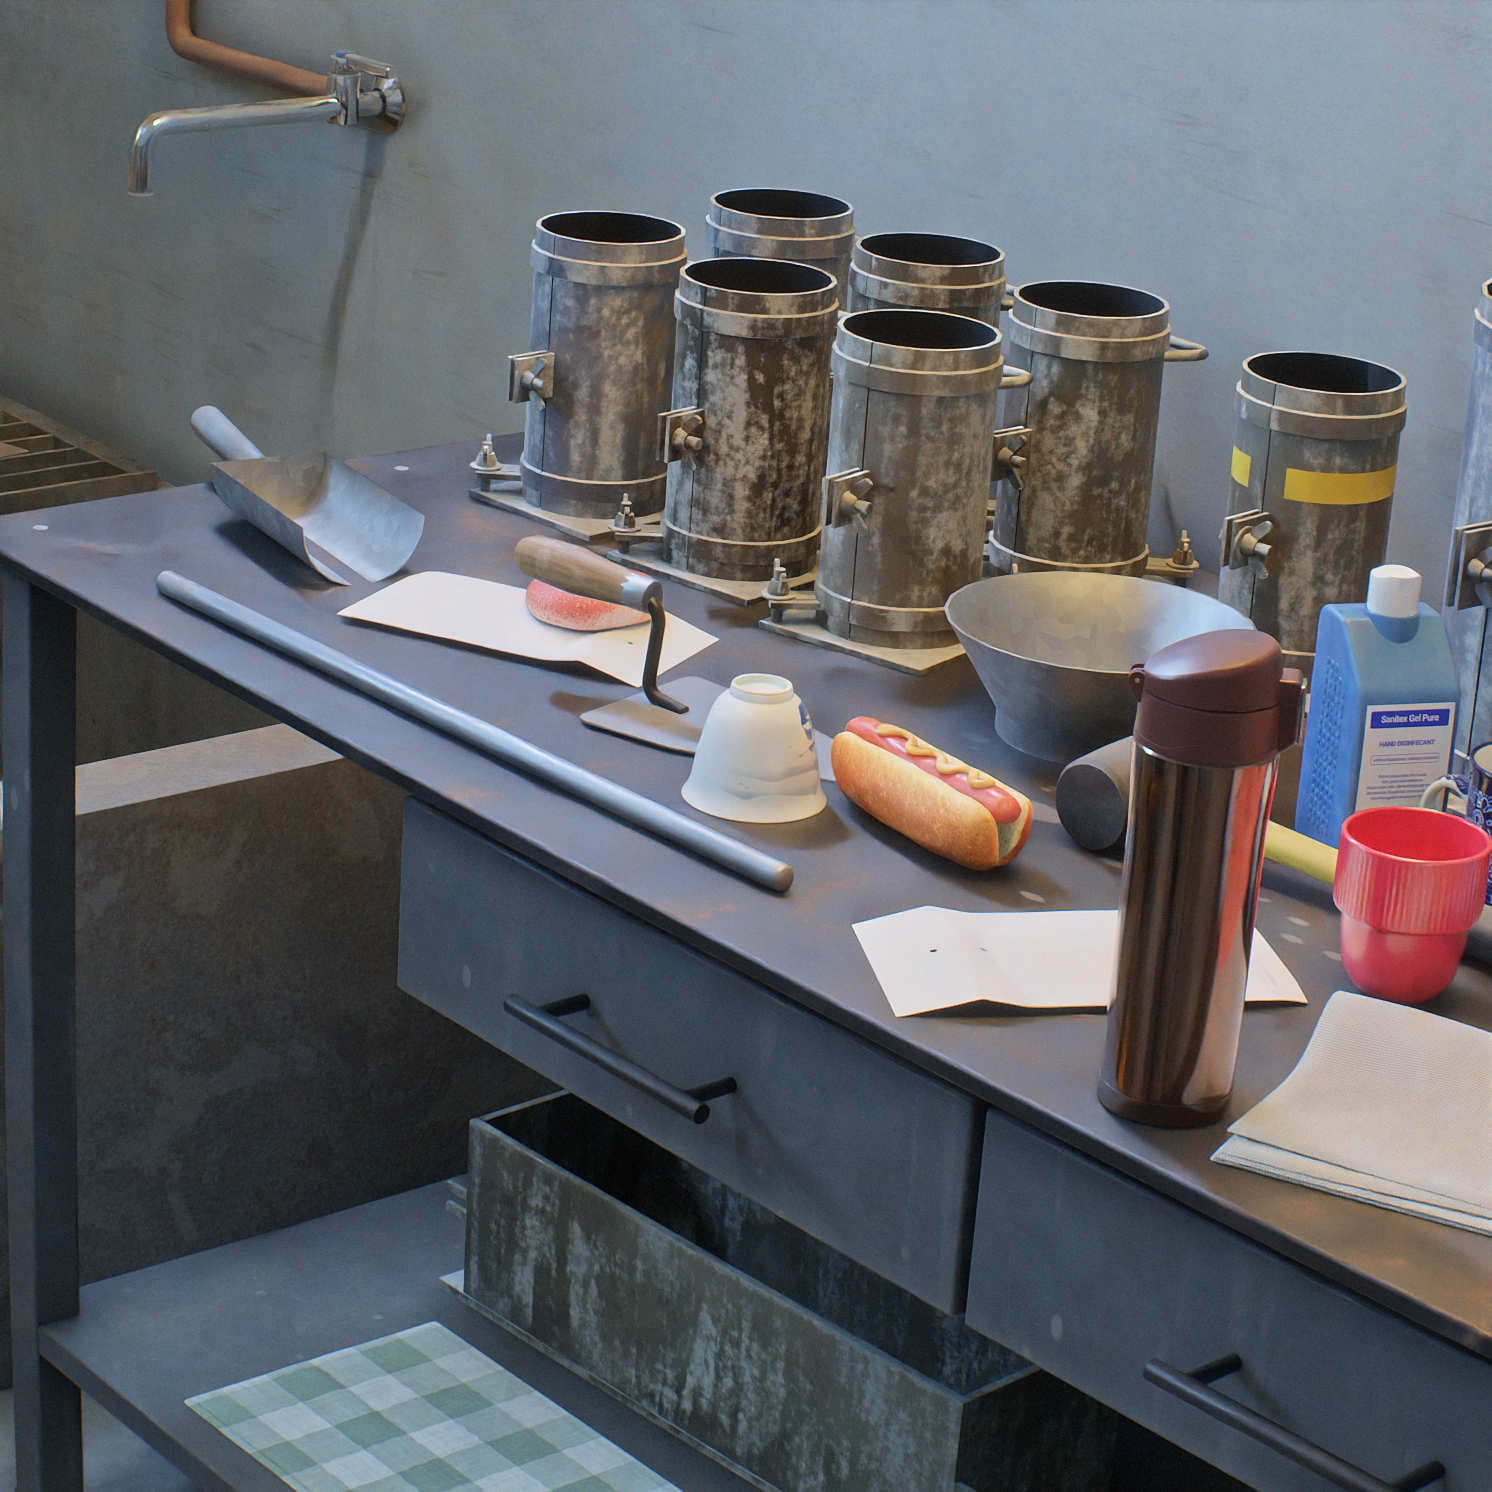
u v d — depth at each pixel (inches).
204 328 141.33
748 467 97.90
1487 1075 69.47
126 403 146.51
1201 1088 68.63
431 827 85.55
